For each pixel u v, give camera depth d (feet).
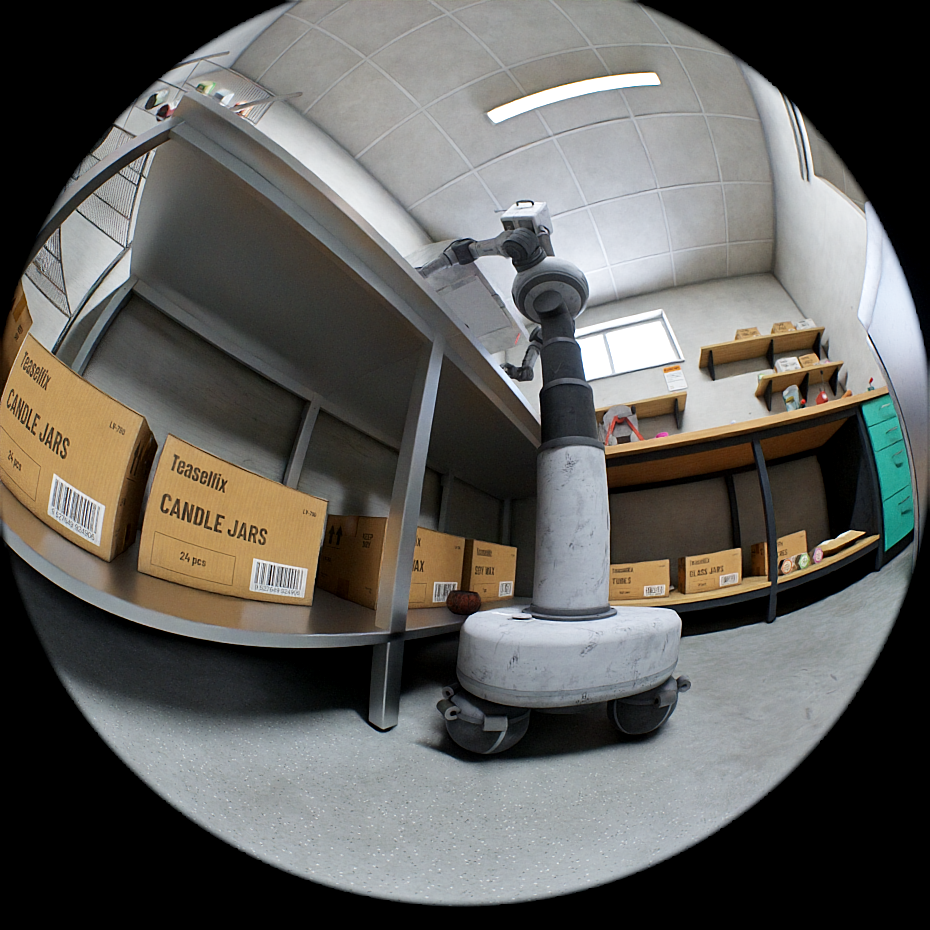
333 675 1.697
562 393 2.006
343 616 1.442
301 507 1.599
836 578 1.460
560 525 1.615
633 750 0.704
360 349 2.475
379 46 1.482
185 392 1.993
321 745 0.751
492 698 0.985
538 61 1.856
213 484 1.134
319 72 1.810
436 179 4.910
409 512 1.647
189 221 1.020
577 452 1.759
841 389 2.491
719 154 2.301
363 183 4.504
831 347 2.603
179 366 1.931
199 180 0.765
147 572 0.686
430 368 2.056
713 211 3.819
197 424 2.095
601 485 1.694
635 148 3.266
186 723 0.370
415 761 0.800
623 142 3.236
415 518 1.679
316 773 0.514
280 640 0.839
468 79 2.496
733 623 2.372
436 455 4.722
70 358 0.723
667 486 4.916
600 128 3.099
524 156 4.180
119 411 0.661
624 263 6.264
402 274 1.731
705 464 4.086
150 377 1.641
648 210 4.628
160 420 1.737
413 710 1.393
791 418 2.345
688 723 0.748
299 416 3.179
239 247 1.373
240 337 2.283
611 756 0.713
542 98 2.664
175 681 0.617
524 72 2.193
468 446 4.268
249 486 1.322
